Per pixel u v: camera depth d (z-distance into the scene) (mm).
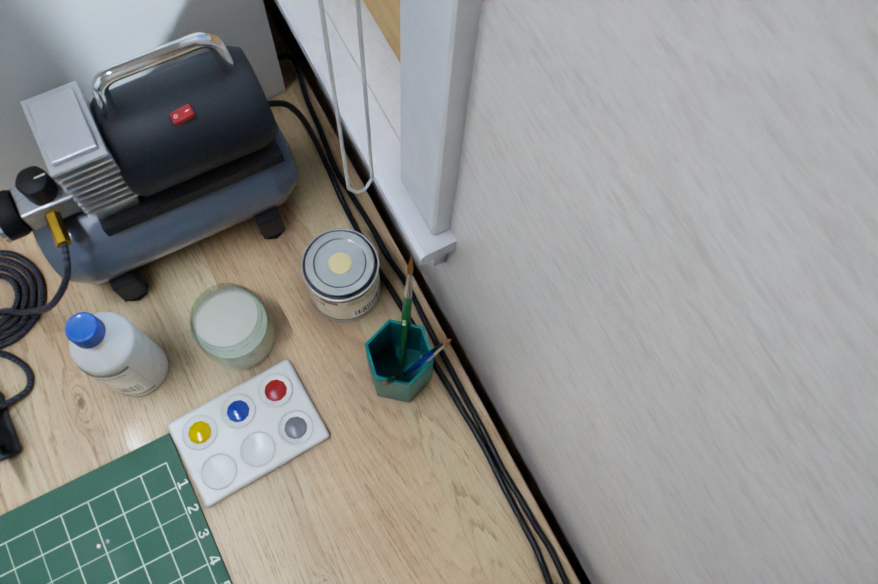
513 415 747
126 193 655
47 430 745
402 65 501
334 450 752
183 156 637
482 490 746
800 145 223
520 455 803
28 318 776
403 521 733
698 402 360
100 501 723
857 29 187
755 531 365
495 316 639
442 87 446
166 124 622
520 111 399
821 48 200
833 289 237
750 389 310
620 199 341
